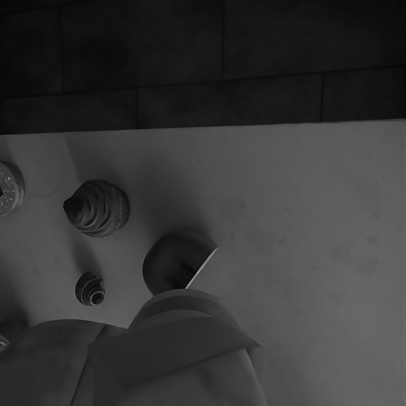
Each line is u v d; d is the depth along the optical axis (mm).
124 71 1191
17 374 125
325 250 345
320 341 358
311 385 367
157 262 356
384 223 325
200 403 122
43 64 1289
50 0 1245
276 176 351
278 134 345
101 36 1201
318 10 981
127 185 405
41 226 453
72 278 448
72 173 427
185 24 1105
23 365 128
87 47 1223
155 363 133
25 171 449
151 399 122
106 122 1238
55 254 451
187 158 378
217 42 1081
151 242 405
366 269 336
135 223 408
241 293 379
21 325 457
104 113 1236
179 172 383
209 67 1098
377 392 347
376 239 329
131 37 1167
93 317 446
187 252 344
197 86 1118
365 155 323
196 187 379
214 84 1100
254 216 363
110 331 150
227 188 368
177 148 380
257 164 355
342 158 329
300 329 363
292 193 348
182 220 389
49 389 122
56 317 465
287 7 1005
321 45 991
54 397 121
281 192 351
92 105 1247
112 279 429
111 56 1199
